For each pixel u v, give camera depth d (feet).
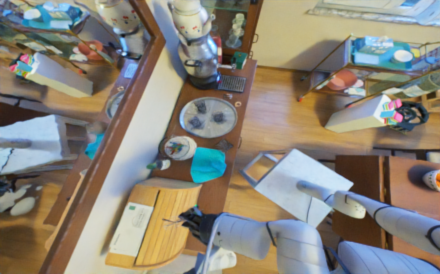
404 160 2.840
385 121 3.861
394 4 3.308
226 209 4.858
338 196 1.698
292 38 4.579
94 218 1.552
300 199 2.550
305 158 2.735
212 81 2.673
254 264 4.454
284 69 6.149
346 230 3.249
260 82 6.119
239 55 2.734
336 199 1.705
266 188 2.600
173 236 1.885
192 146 2.608
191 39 1.737
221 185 2.432
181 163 2.531
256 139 5.478
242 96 2.863
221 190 2.412
